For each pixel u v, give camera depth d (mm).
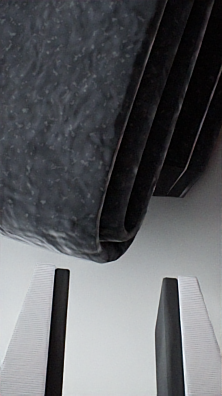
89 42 238
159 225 265
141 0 234
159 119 244
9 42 245
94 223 237
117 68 235
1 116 244
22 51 244
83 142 237
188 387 135
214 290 257
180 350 143
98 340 270
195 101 254
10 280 283
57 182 239
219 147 260
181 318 147
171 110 244
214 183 260
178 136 256
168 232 264
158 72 239
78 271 274
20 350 138
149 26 234
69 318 274
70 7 240
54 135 239
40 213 241
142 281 266
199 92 254
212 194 260
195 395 134
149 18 234
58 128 239
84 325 272
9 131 243
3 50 245
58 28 241
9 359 136
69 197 238
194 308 149
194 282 154
